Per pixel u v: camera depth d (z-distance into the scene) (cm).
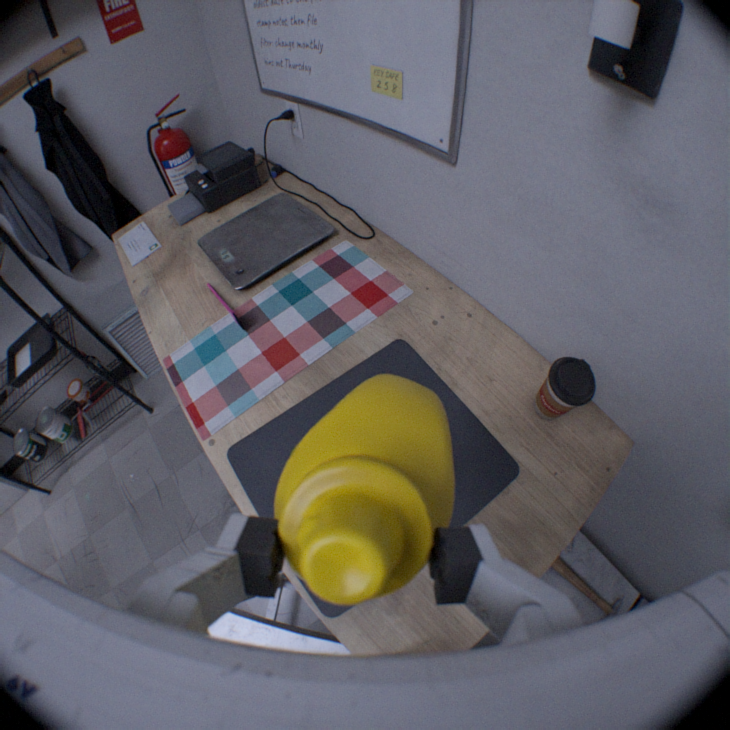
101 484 141.5
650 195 31.0
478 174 52.7
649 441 51.0
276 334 72.1
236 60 85.5
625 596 66.6
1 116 57.2
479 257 65.6
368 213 88.2
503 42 32.5
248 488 55.3
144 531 130.0
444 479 10.2
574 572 73.8
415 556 7.8
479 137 47.4
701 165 22.9
